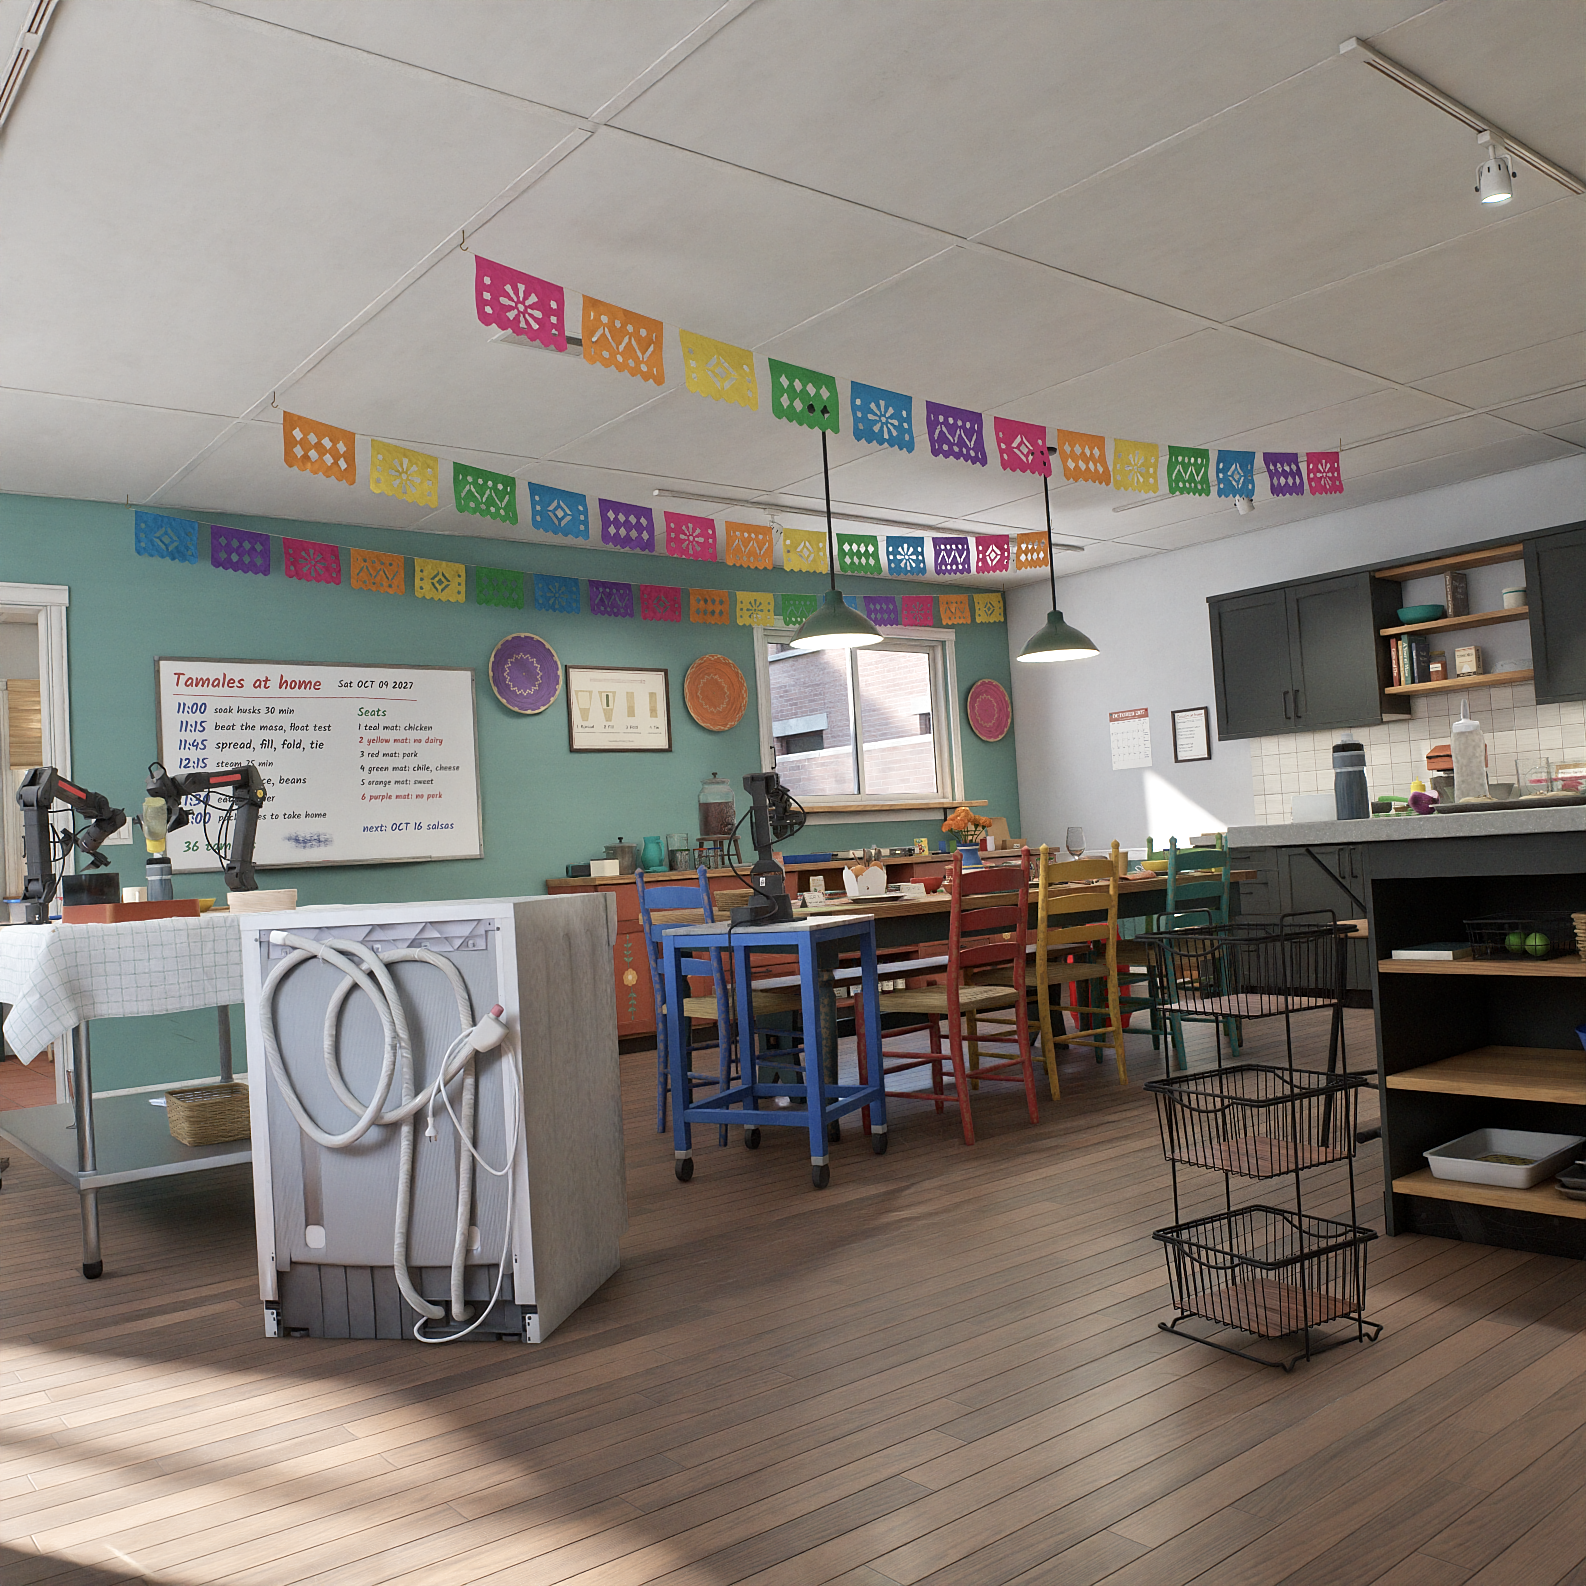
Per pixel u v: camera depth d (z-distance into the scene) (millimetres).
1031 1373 2481
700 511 6902
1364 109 3305
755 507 6815
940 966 5808
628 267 3999
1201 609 8373
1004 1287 2978
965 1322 2773
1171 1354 2526
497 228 3697
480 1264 2814
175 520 6068
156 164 3231
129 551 6085
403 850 6769
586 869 7136
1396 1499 1914
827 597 5313
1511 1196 2944
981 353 4885
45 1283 3383
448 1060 2784
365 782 6674
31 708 8578
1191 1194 3641
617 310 3951
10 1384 2679
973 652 9347
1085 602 9049
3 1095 6674
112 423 5029
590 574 7546
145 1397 2585
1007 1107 5005
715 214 3697
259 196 3426
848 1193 3889
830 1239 3435
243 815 4364
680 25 2828
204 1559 1939
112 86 2894
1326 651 7400
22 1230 3936
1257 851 7394
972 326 4621
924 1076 5792
